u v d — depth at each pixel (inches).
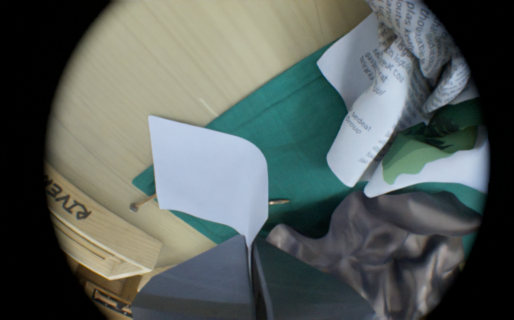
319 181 4.84
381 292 5.96
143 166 4.82
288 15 2.73
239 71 3.30
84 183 5.41
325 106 3.59
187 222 6.28
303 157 4.38
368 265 6.53
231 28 2.87
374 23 2.64
